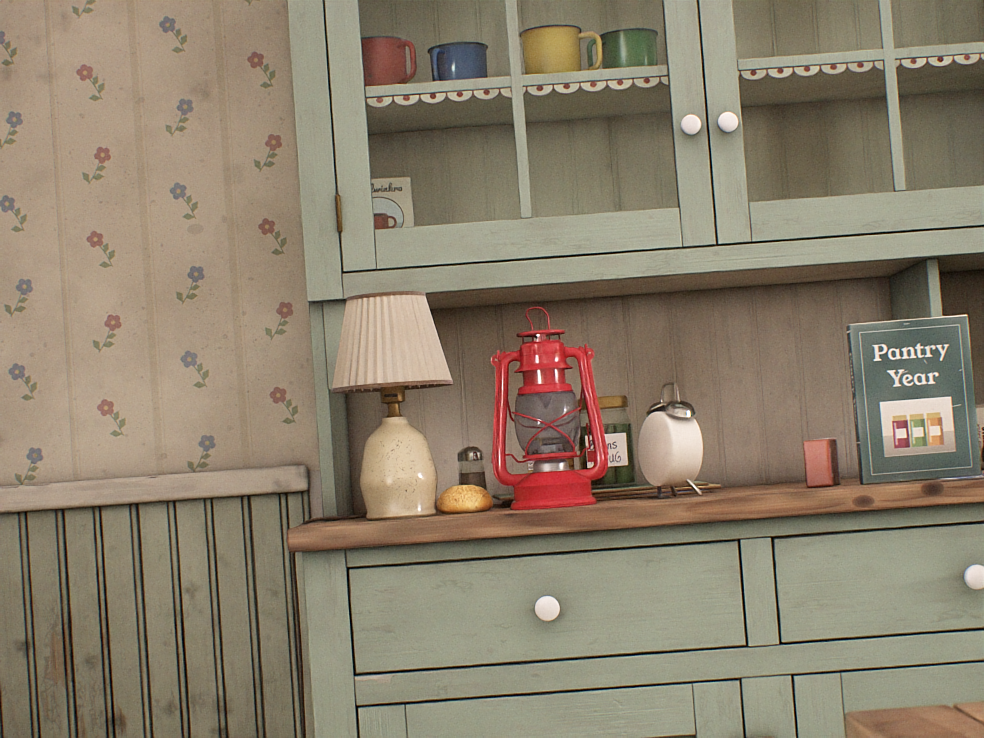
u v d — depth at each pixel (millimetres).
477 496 2453
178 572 2843
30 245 2873
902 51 2559
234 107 2881
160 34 2887
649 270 2544
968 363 2432
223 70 2884
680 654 2361
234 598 2838
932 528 2366
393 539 2345
